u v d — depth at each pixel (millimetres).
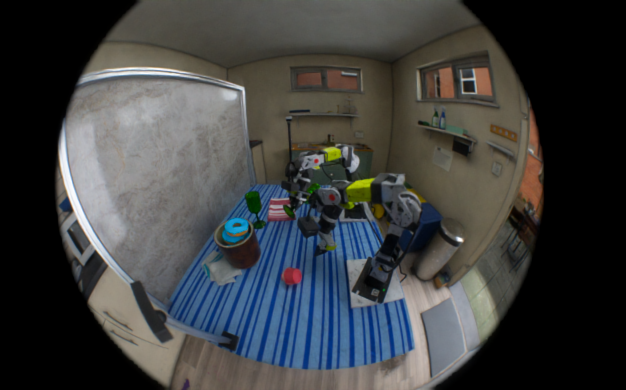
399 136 1840
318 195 423
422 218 947
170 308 234
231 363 308
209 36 725
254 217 811
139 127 230
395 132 1947
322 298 379
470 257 449
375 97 1850
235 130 891
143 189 277
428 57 682
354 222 733
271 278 460
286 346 221
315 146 2111
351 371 270
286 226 738
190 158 516
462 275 474
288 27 900
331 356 180
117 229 150
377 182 283
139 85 168
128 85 122
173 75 284
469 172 605
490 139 310
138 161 250
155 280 244
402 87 1447
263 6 497
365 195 315
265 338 242
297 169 577
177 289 326
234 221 505
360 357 156
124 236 173
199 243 551
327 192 394
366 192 311
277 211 847
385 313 277
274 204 912
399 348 136
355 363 140
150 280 222
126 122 171
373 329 237
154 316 54
